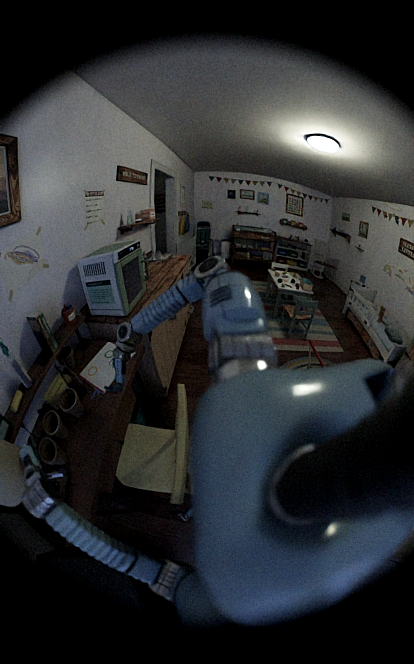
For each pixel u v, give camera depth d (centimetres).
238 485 8.8
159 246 351.0
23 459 11.6
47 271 54.8
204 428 14.4
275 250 419.9
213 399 16.8
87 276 78.5
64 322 72.7
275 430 11.6
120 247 79.0
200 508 8.5
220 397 16.4
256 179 315.7
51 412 41.7
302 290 210.1
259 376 17.2
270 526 5.5
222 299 31.3
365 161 57.0
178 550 37.5
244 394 15.4
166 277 139.3
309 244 385.5
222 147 149.6
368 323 186.9
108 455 46.6
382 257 185.8
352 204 225.6
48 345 51.4
